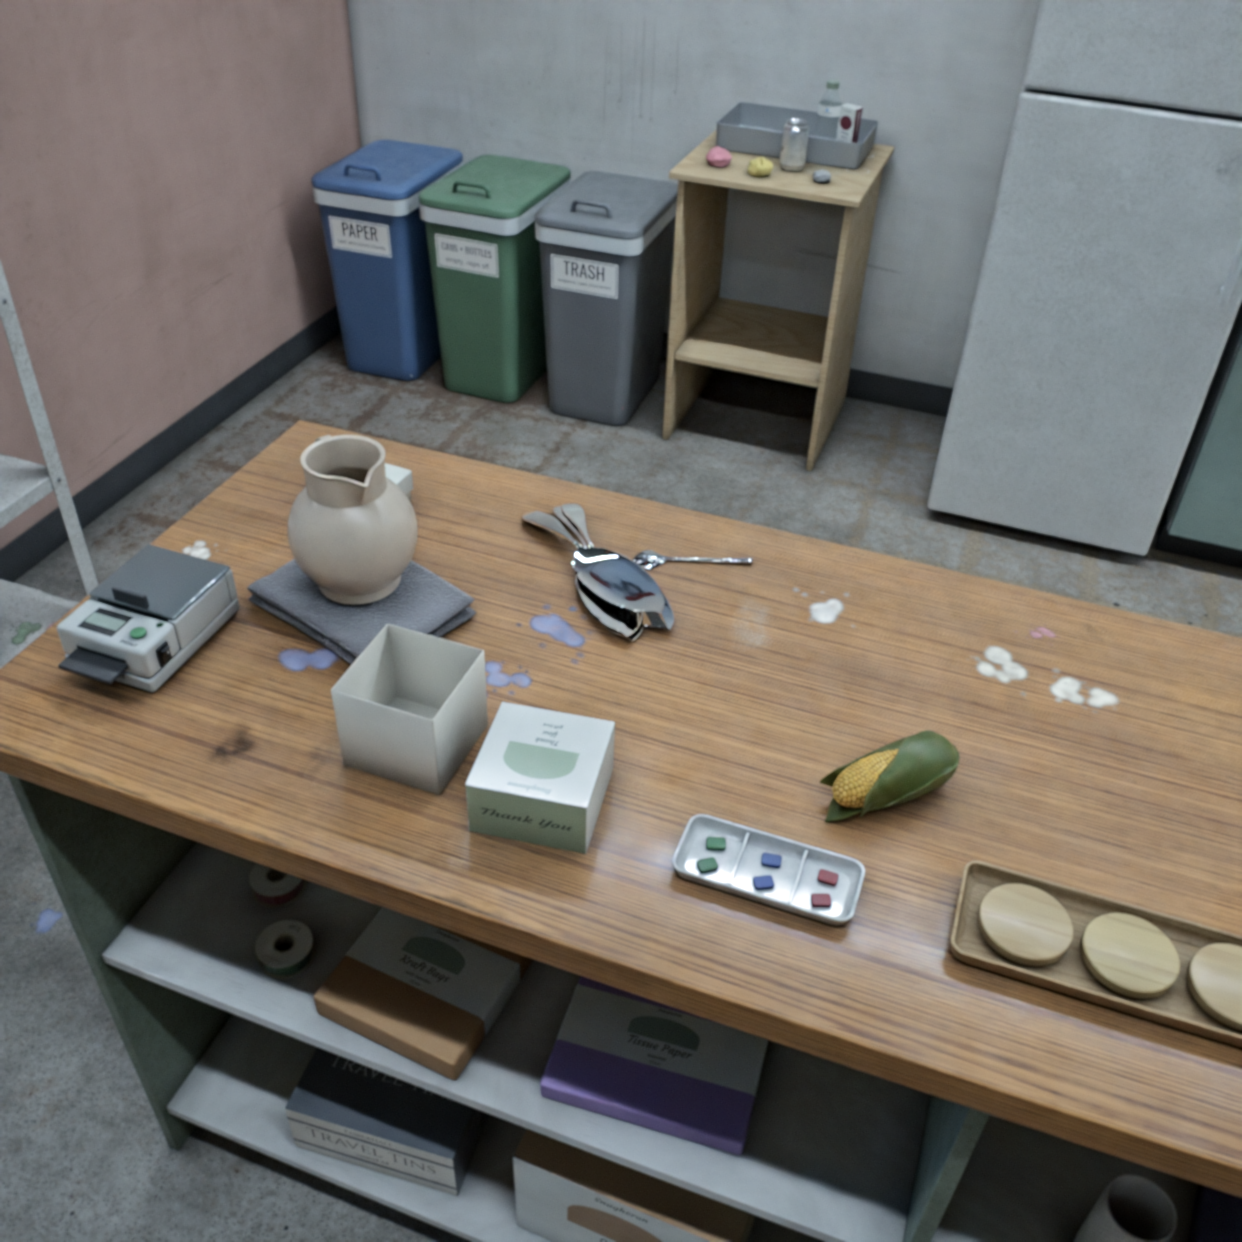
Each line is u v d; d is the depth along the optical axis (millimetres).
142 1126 1814
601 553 1444
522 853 1097
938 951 1025
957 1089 942
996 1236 1240
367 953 1449
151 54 2879
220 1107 1720
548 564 1455
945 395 3647
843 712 1262
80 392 2944
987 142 3180
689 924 1040
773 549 1496
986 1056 946
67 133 2695
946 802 1164
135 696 1247
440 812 1134
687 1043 1377
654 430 3563
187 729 1210
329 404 3628
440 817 1129
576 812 1066
